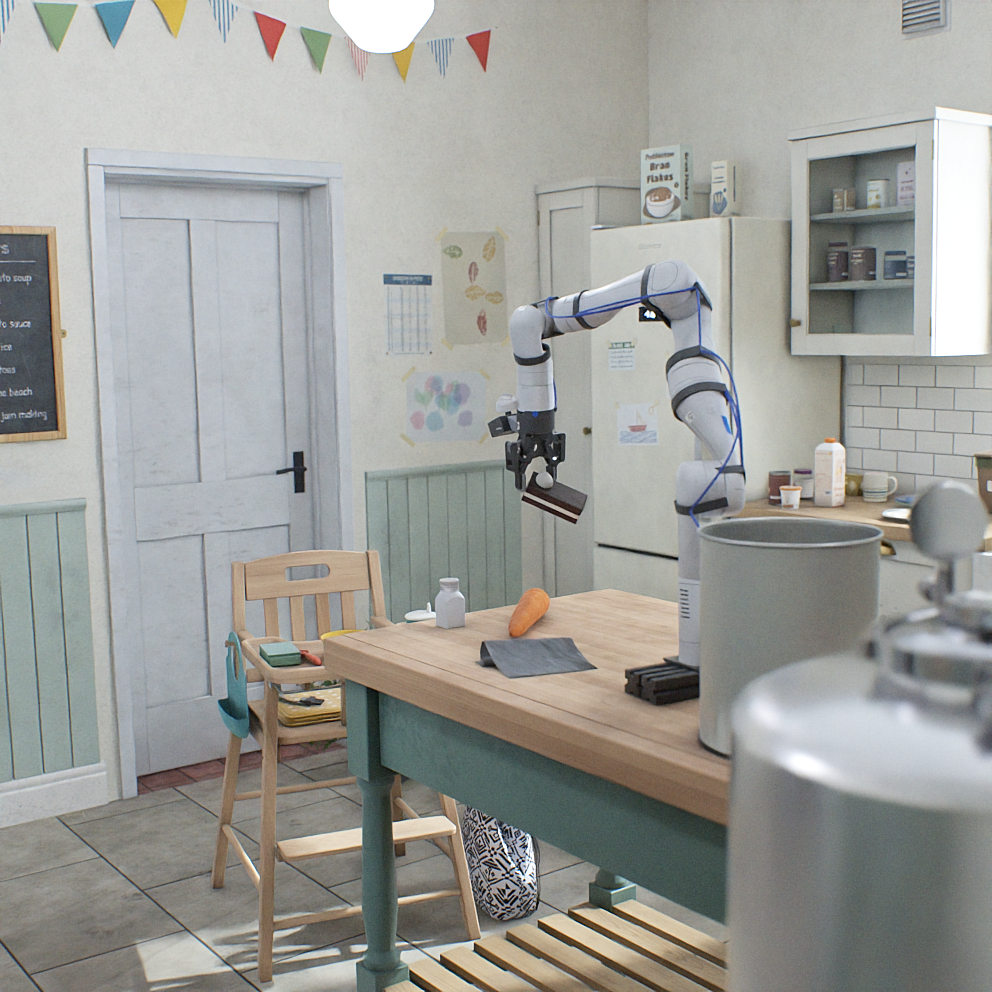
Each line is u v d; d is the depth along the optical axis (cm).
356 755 259.4
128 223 435.6
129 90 414.3
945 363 442.8
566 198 499.1
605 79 529.6
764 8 490.7
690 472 212.5
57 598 414.3
